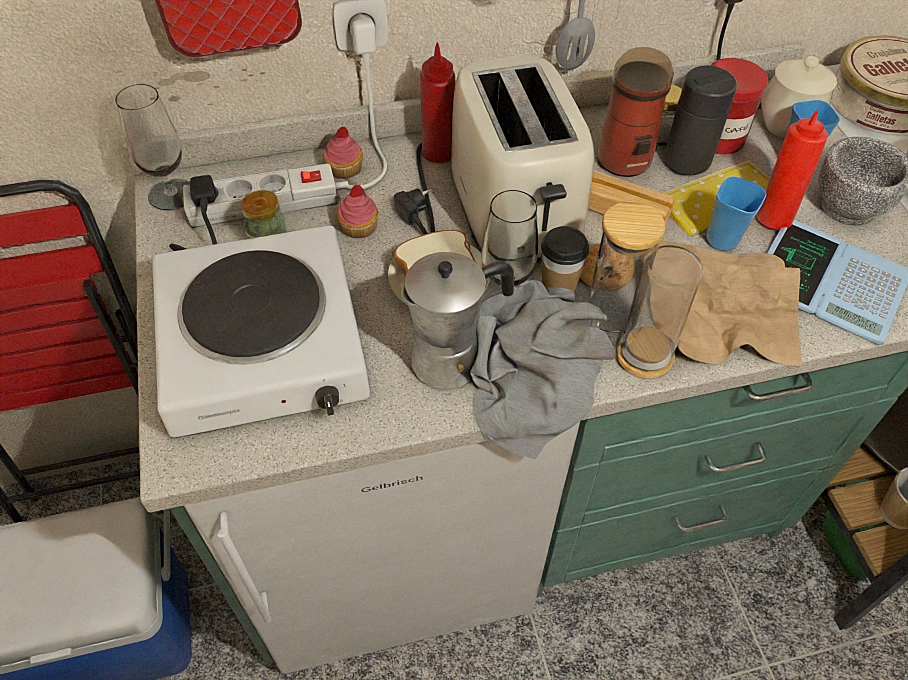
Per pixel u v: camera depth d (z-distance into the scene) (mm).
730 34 1456
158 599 1546
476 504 1268
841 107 1448
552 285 1152
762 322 1166
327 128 1361
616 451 1300
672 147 1328
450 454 1121
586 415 1097
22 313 1485
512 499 1286
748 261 1223
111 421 1898
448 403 1081
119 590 1494
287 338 1043
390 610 1544
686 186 1331
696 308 1176
